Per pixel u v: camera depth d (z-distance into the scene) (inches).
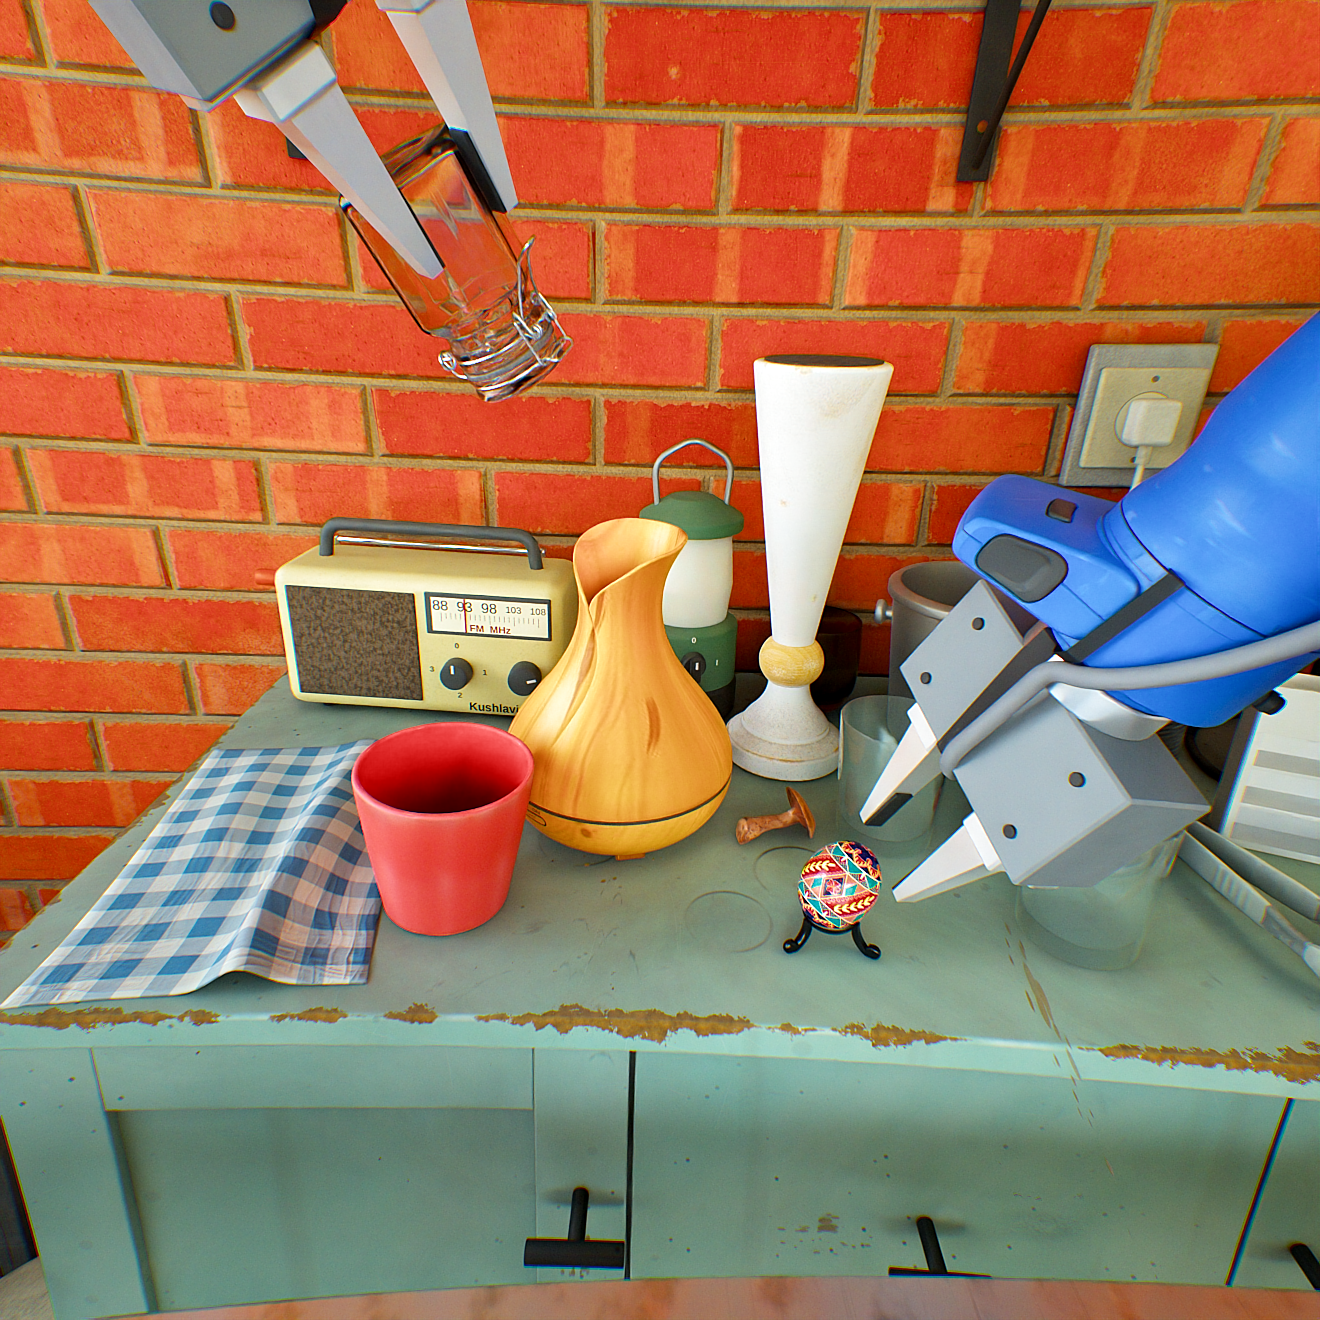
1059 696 14.69
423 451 32.36
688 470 32.60
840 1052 18.94
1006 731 15.78
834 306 30.38
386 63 27.91
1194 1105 19.81
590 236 29.54
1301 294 30.09
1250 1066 18.73
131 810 38.59
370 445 32.42
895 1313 14.63
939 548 33.62
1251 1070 18.76
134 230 29.85
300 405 31.84
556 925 21.33
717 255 29.69
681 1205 21.44
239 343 31.21
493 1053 19.77
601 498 32.93
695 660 29.01
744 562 33.81
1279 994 20.48
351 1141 21.23
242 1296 23.20
